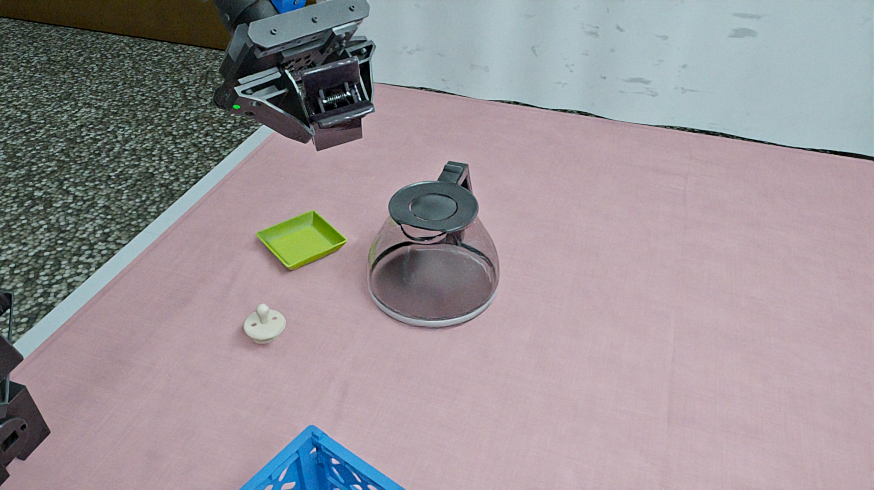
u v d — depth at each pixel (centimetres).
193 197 96.6
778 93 105.4
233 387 69.1
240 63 47.7
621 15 105.7
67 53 336.3
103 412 66.5
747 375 71.0
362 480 48.5
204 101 296.4
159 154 260.7
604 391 69.2
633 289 81.5
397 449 63.5
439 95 122.4
